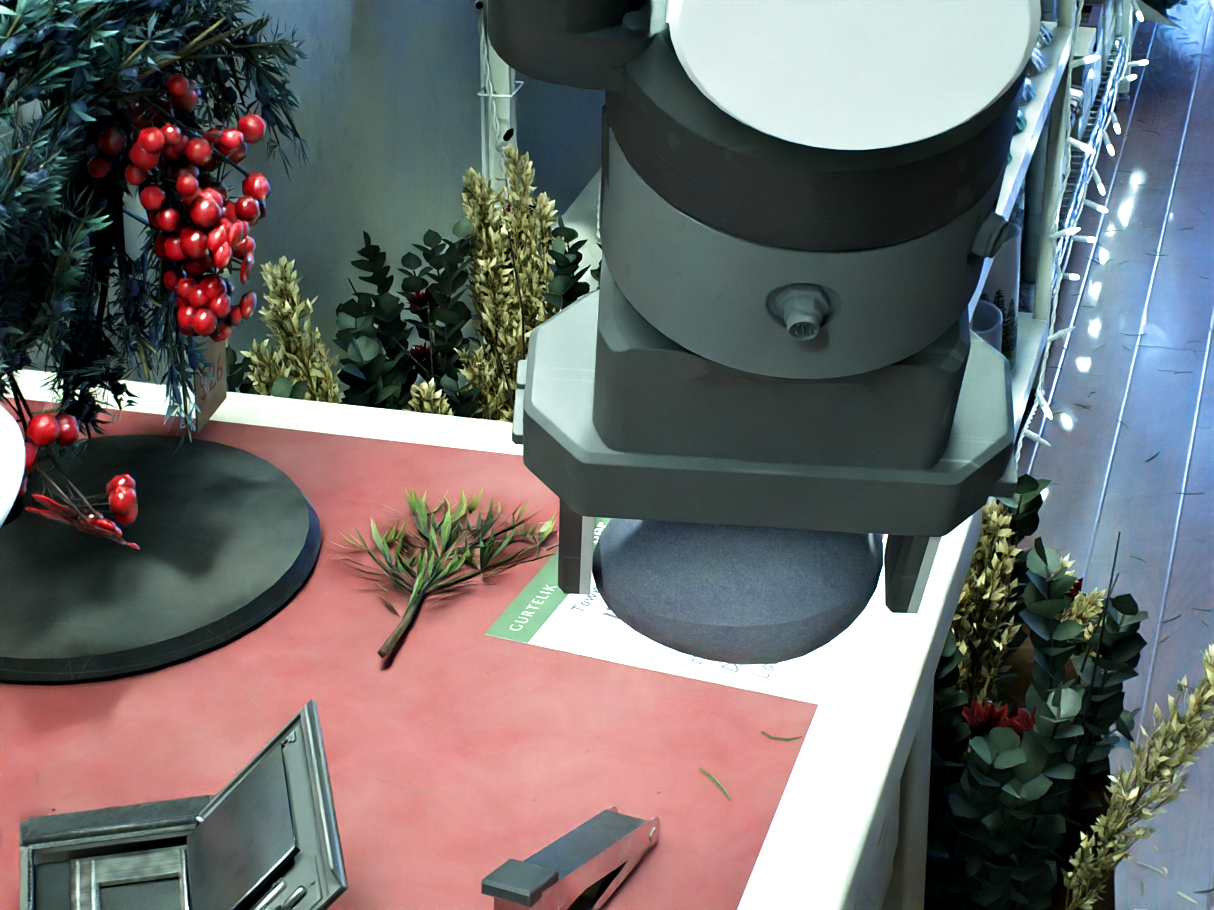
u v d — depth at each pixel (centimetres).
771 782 80.1
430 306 163.7
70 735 83.8
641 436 57.6
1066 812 124.0
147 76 88.9
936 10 41.5
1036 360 252.3
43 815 79.7
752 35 42.2
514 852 77.3
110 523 80.9
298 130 163.3
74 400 90.3
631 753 81.9
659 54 48.4
